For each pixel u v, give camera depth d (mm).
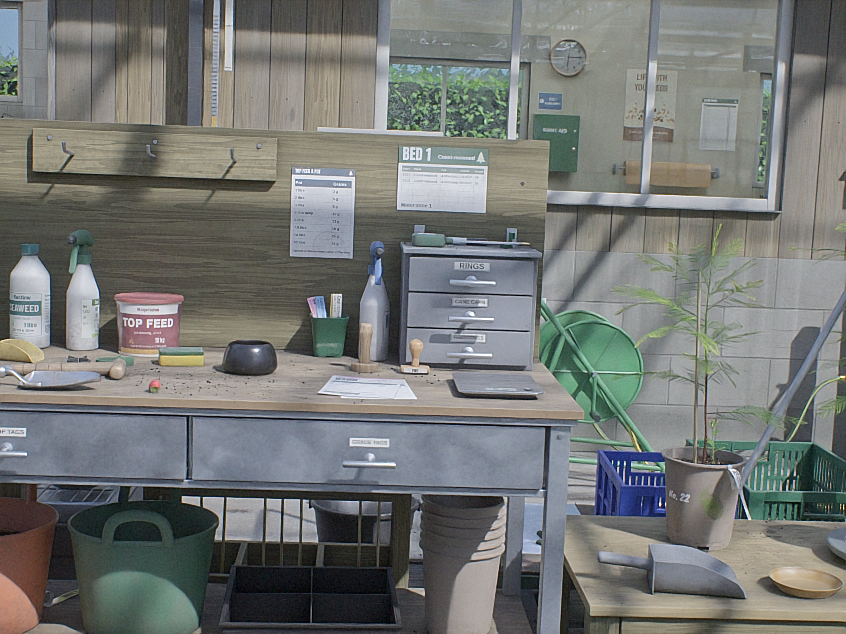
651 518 3064
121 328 2830
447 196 2973
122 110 5344
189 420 2409
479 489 2441
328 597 2797
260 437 2397
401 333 2819
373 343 2879
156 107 5349
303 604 2794
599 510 3592
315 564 3413
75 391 2390
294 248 2973
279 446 2401
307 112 5380
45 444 2381
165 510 2910
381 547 3415
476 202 2978
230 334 2994
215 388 2478
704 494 2787
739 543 2886
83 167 2908
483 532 2712
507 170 2975
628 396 4935
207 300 2982
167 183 2943
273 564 3408
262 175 2928
